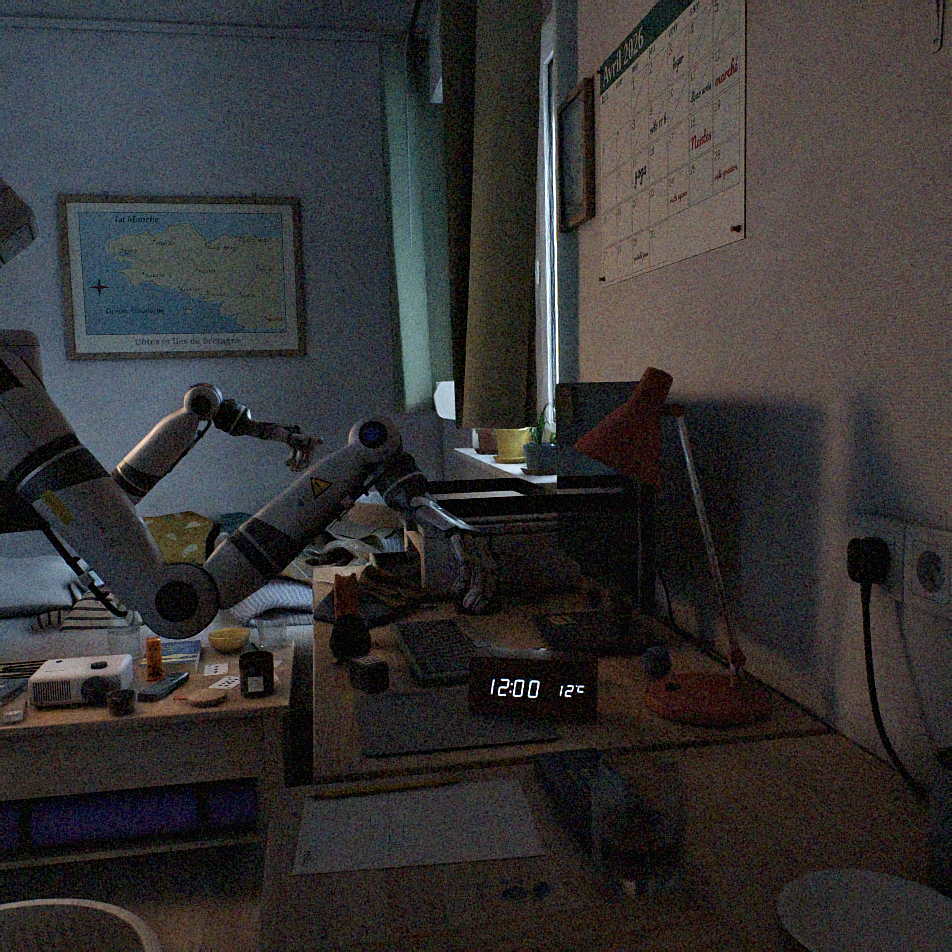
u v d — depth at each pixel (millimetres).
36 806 2027
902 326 893
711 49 1273
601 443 1046
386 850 776
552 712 1061
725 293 1269
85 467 1076
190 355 3888
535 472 2302
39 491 1056
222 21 3757
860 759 938
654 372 1056
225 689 2153
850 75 960
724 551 1306
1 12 3617
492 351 1970
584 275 1913
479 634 1382
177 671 2273
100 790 2016
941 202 831
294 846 788
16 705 2077
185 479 3952
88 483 1069
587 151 1810
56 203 3762
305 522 1124
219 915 1973
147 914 1983
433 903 696
